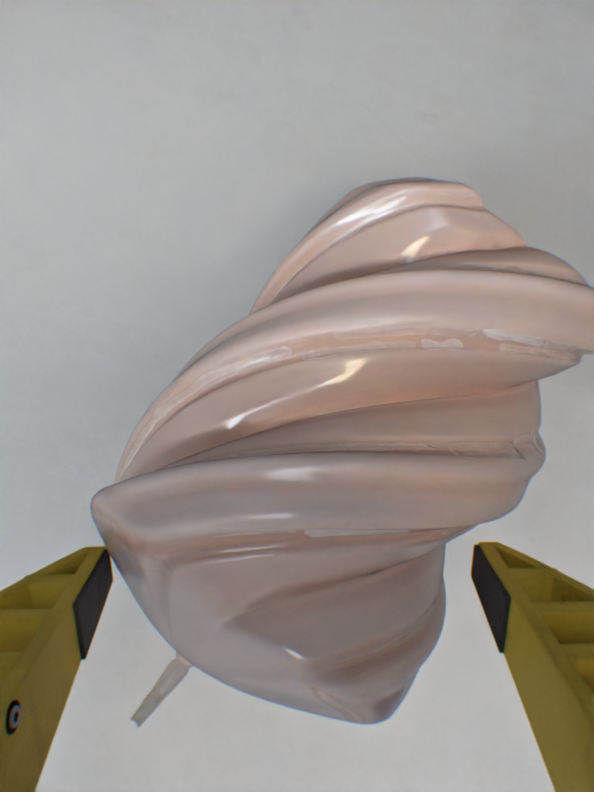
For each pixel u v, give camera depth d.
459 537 0.339
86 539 0.313
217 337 0.159
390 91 0.388
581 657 0.107
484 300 0.146
